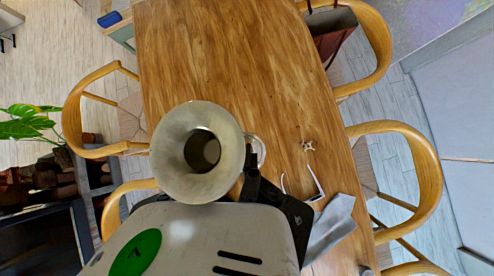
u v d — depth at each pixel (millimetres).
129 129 851
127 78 1381
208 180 55
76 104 630
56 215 764
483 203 787
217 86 450
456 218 936
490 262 816
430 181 413
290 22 436
